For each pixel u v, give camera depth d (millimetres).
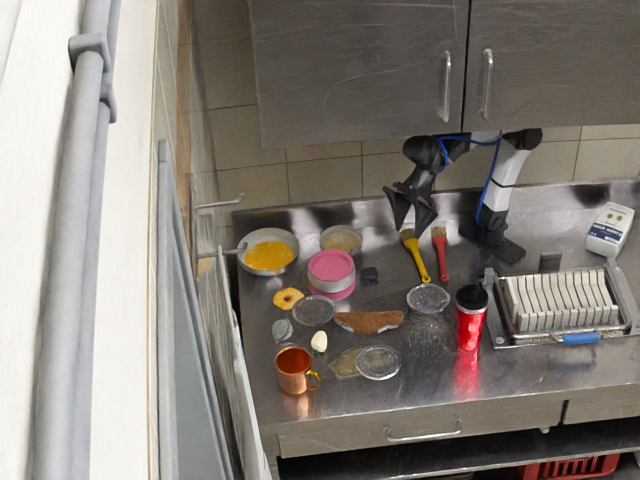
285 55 1997
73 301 517
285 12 1911
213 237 2186
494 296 2710
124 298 839
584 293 2701
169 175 1171
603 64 2140
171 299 1071
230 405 2167
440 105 2173
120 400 768
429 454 2888
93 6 685
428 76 2103
